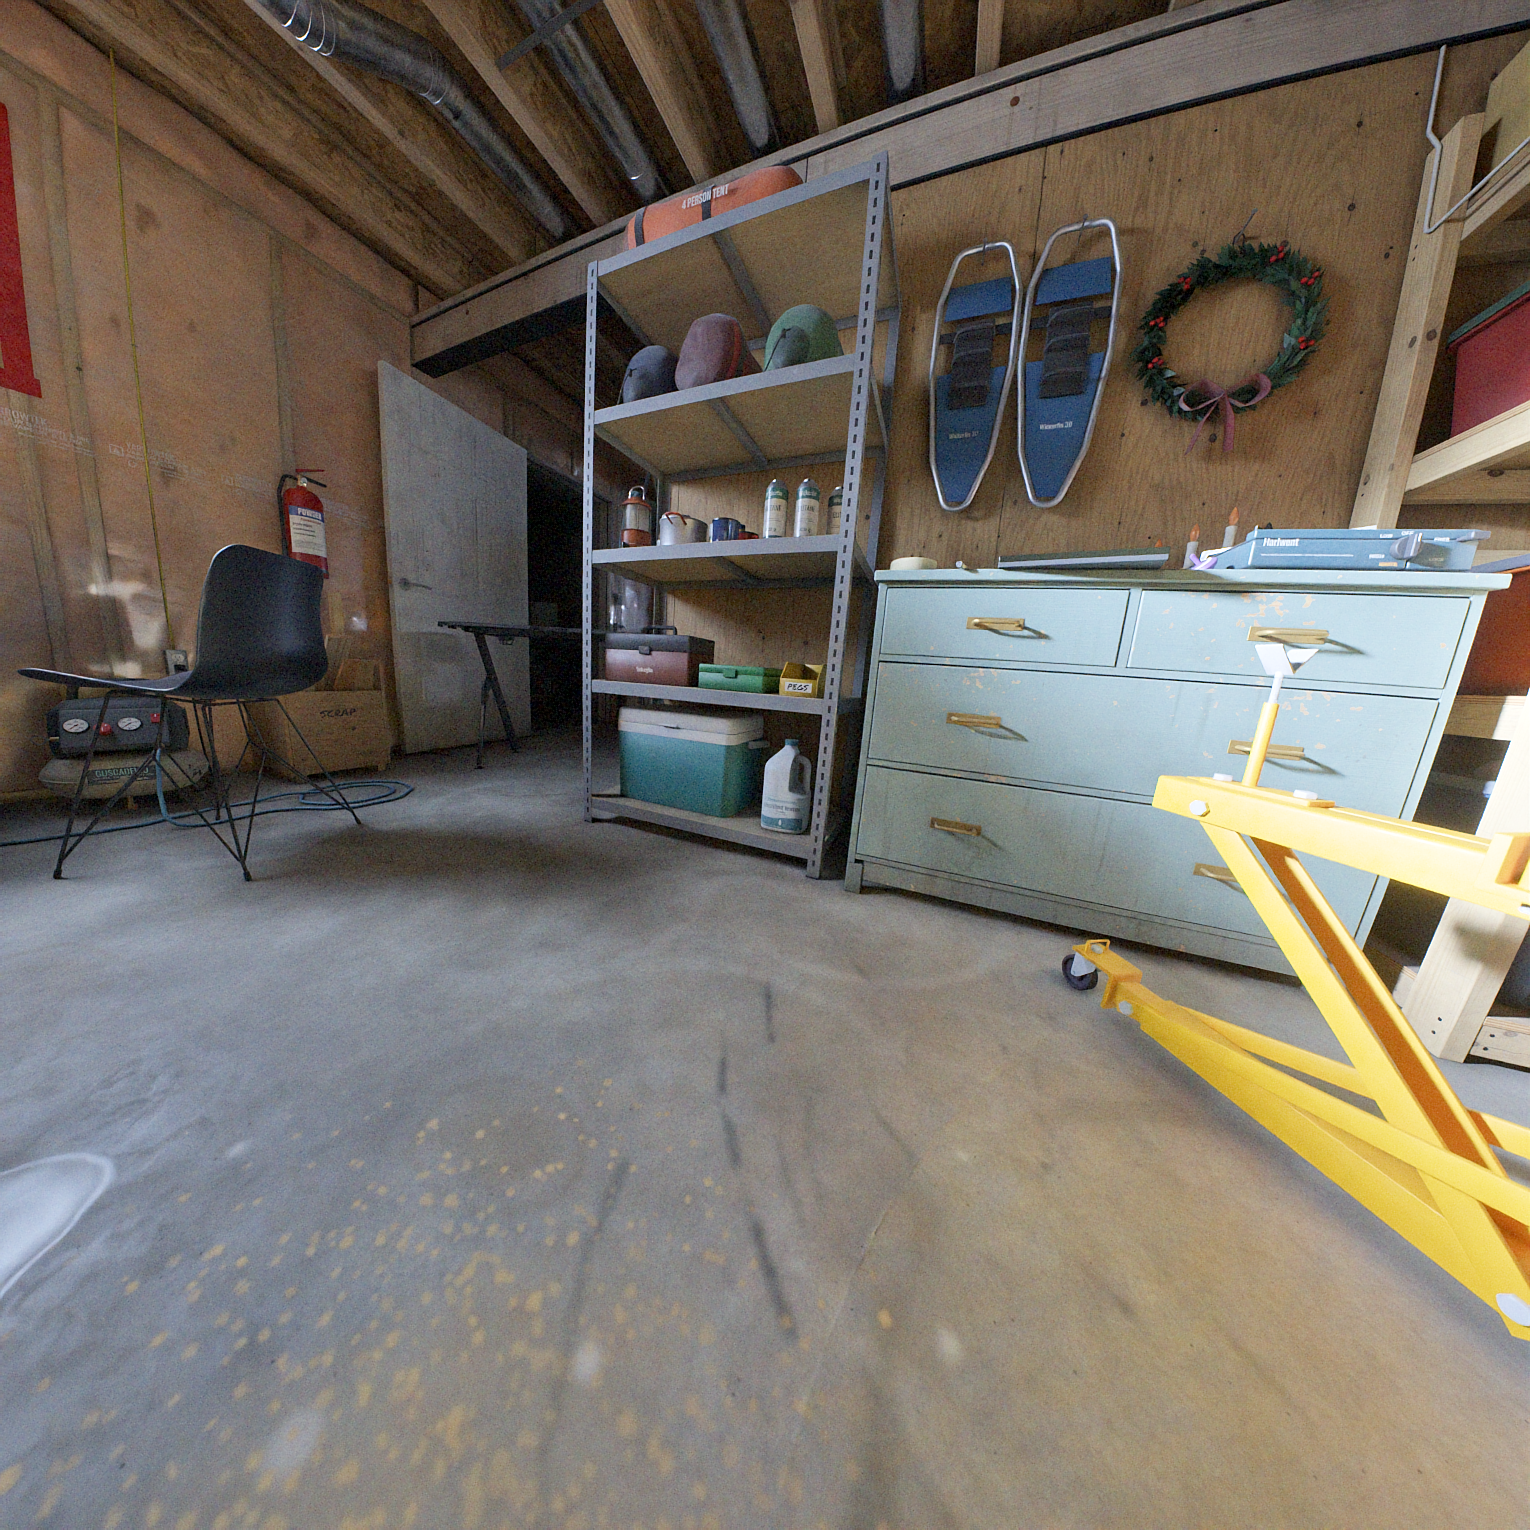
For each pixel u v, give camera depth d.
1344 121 0.900
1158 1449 0.303
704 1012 0.752
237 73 1.291
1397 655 0.720
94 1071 0.530
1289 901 0.834
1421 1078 0.442
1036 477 1.246
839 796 1.692
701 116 1.440
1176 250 1.068
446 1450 0.288
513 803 1.774
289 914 0.918
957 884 1.107
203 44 1.212
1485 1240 0.356
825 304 1.366
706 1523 0.268
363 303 2.039
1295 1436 0.304
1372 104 0.875
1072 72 1.078
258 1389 0.303
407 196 1.782
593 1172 0.490
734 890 1.193
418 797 1.757
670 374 1.303
